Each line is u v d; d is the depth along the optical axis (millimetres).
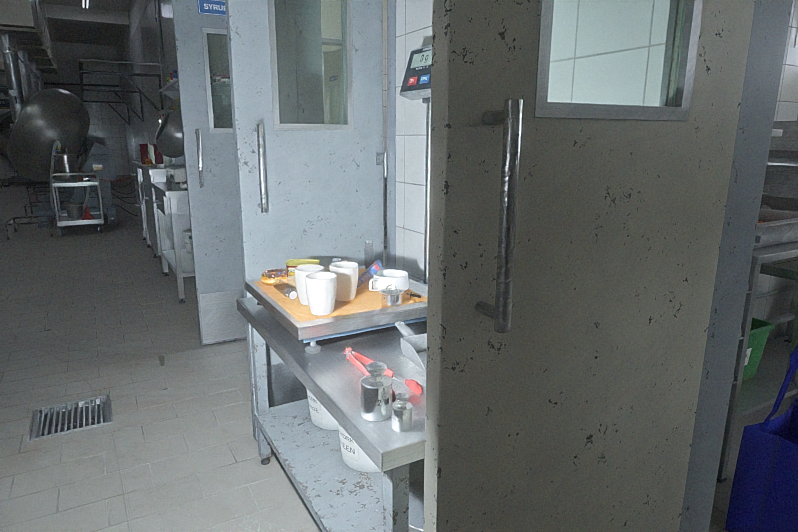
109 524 1659
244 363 2842
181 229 4697
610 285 894
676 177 917
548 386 873
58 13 10217
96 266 4983
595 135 808
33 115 6778
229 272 3052
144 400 2440
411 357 1309
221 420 2268
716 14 880
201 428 2205
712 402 1221
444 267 727
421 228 1976
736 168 1060
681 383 1052
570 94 1309
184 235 4467
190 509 1724
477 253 749
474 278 755
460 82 680
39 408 2366
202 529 1638
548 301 833
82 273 4724
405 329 1404
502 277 705
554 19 1326
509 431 852
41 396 2476
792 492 1473
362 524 1370
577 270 850
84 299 3964
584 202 826
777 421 1625
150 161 5183
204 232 2945
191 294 4095
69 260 5225
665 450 1073
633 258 907
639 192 881
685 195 938
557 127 770
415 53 1694
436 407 782
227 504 1748
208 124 2841
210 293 3027
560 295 843
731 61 922
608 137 822
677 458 1100
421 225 1974
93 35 13245
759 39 1031
